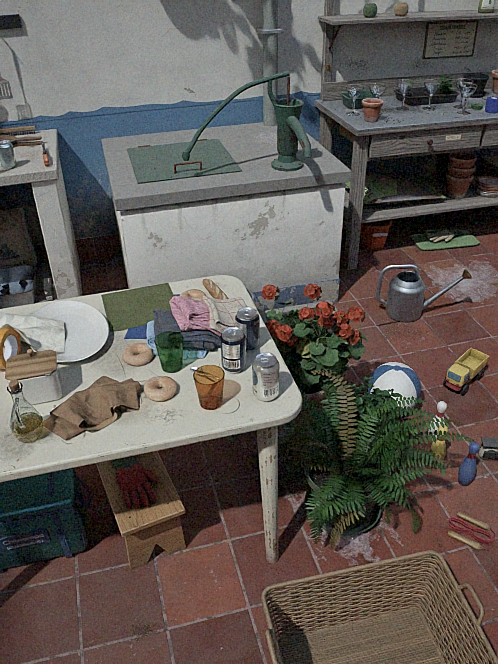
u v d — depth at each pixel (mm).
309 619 1676
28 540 1814
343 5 3134
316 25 3157
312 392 2291
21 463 1340
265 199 2718
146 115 3189
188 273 2827
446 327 2950
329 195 2794
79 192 3326
